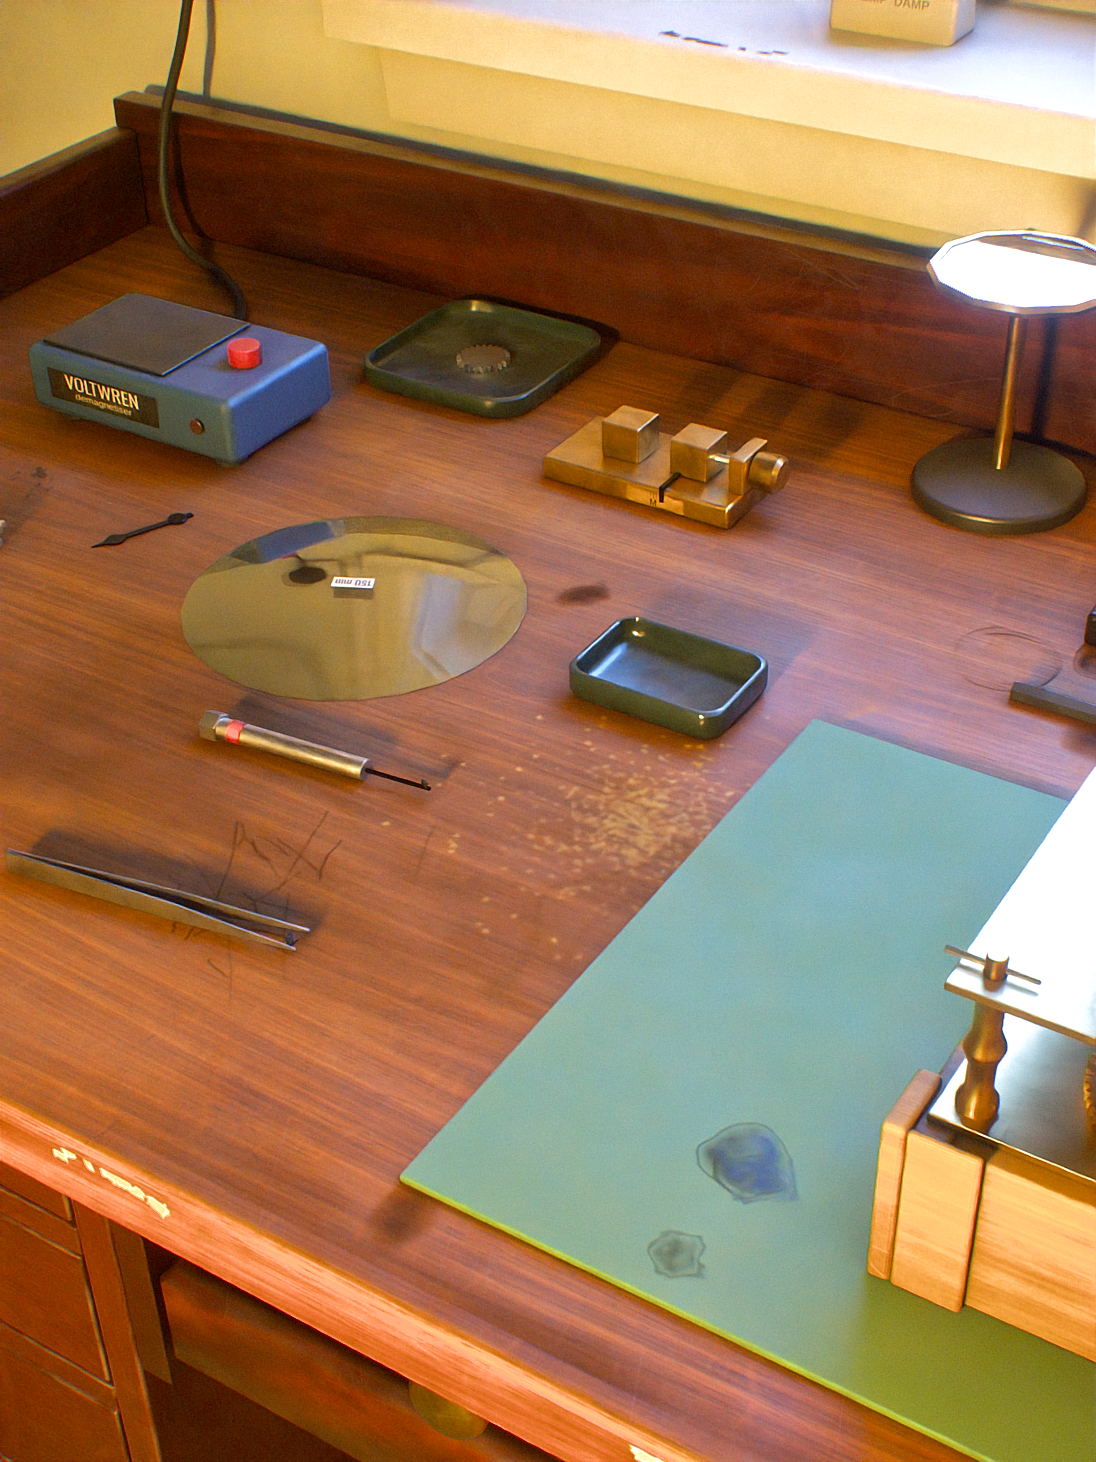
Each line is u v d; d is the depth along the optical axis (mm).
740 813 768
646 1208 615
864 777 784
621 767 797
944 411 1017
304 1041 680
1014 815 763
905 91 945
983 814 764
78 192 1188
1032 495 939
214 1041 681
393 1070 668
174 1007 694
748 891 732
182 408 984
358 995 697
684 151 1053
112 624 888
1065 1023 519
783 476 939
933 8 978
